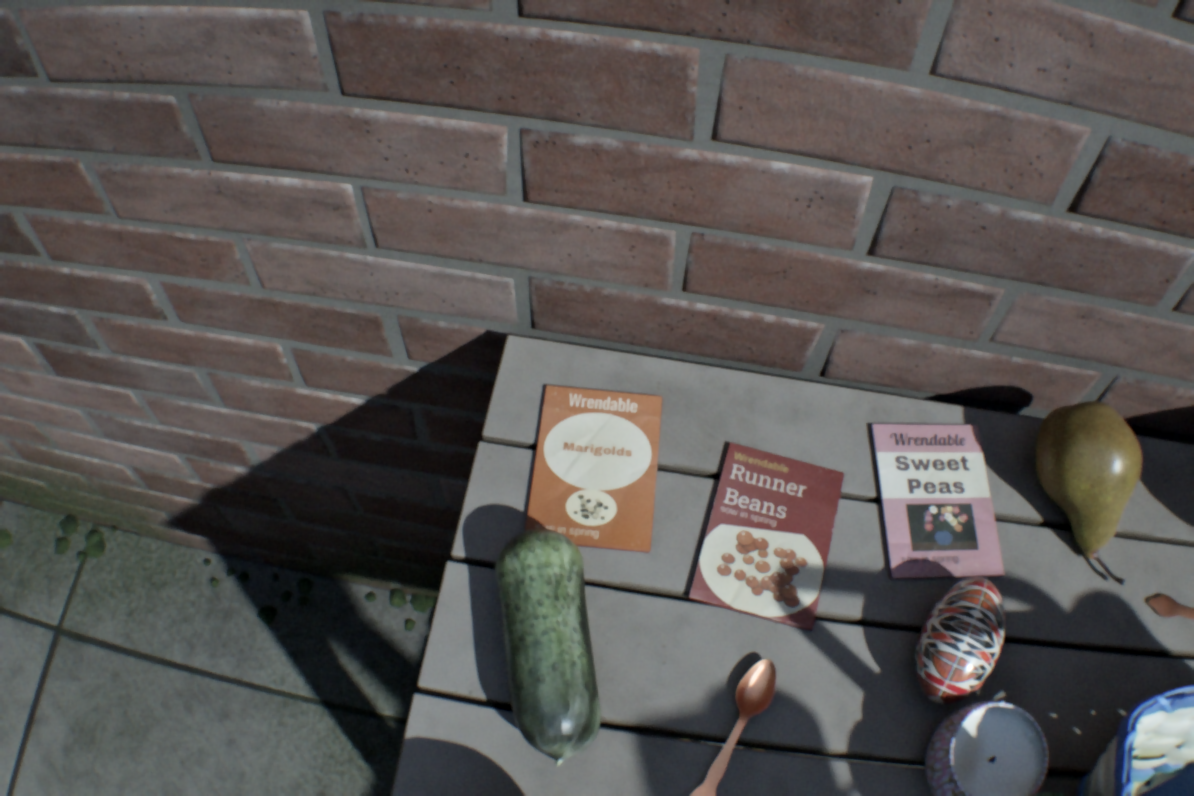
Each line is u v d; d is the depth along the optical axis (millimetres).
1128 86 454
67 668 1289
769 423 696
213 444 1047
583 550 641
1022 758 540
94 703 1266
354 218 661
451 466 986
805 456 684
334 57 535
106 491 1270
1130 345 639
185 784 1218
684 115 535
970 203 554
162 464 1135
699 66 506
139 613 1343
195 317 815
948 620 574
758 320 690
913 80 487
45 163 653
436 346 790
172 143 617
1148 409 697
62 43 540
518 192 618
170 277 768
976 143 513
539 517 648
